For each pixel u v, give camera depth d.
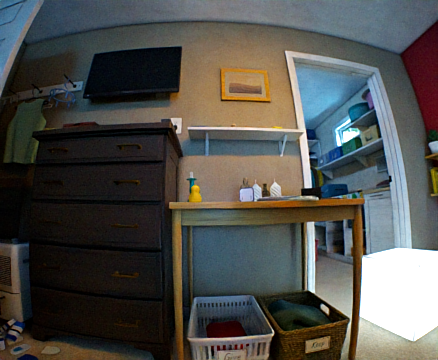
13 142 1.255
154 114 1.421
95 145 0.898
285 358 0.661
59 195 0.852
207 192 1.344
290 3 1.381
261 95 1.474
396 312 0.773
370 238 1.878
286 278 1.270
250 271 1.270
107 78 1.311
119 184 0.871
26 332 0.754
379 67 1.642
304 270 1.222
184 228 1.298
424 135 1.540
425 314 0.669
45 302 0.755
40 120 1.273
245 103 1.469
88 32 1.547
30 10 0.717
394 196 1.491
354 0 1.239
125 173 0.882
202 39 1.563
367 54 1.661
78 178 0.867
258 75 1.505
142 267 0.818
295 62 1.628
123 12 1.428
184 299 1.219
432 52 1.311
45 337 0.733
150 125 0.901
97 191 0.862
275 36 1.612
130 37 1.544
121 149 0.898
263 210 0.753
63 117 1.389
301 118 1.463
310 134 3.768
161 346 0.766
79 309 0.764
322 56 1.585
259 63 1.544
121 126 0.894
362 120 2.262
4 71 0.654
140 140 0.912
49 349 0.674
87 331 0.750
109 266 0.809
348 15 1.401
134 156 0.898
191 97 1.457
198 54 1.532
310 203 0.738
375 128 2.006
